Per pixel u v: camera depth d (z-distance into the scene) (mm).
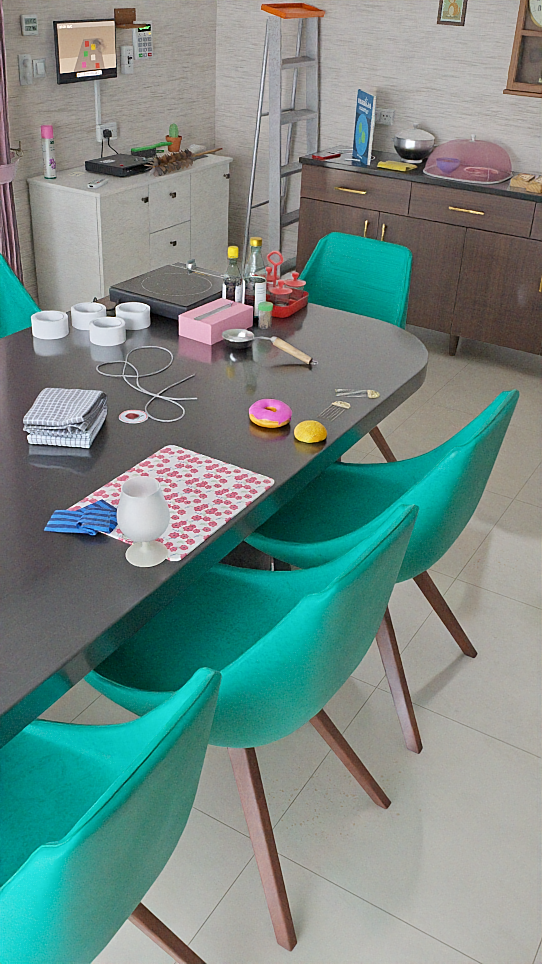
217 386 2334
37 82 3955
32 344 2522
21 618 1504
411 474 2474
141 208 4153
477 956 1821
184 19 4671
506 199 4063
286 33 4727
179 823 1329
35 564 1636
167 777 1177
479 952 1829
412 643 2644
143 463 1964
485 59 4279
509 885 1965
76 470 1932
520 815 2127
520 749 2306
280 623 1493
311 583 1993
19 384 2292
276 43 4319
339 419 2200
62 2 3945
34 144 4044
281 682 1535
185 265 3017
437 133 4537
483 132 4420
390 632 2274
